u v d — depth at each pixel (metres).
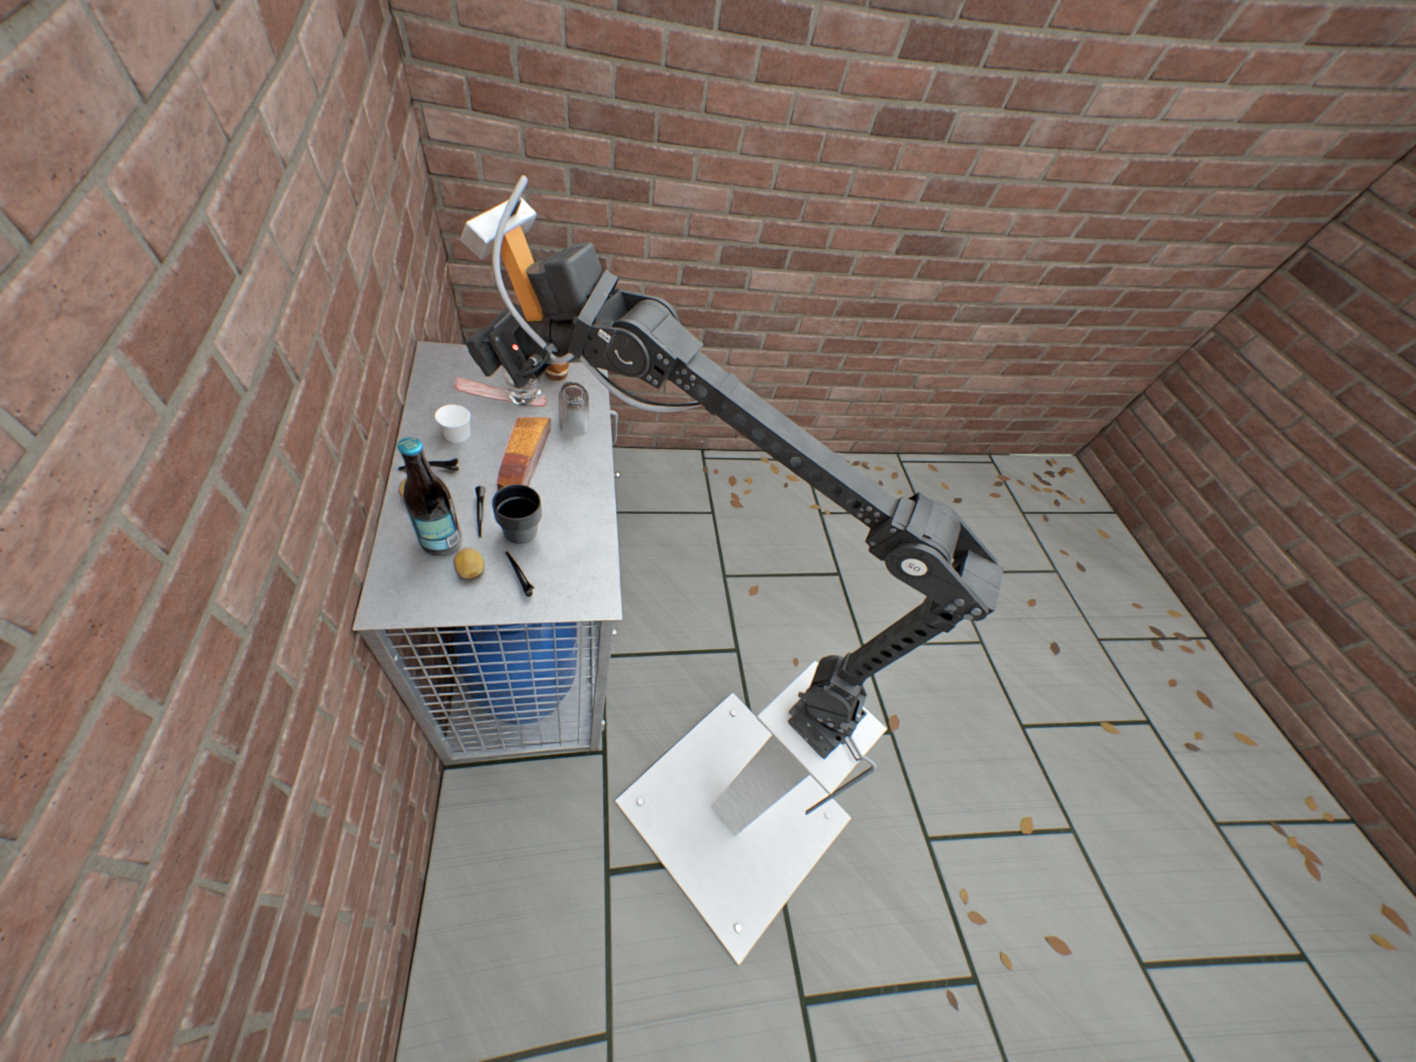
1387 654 1.960
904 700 2.024
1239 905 1.837
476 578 1.070
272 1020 0.805
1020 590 2.392
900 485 2.642
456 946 1.464
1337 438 2.057
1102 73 1.646
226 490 0.658
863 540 2.417
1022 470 2.824
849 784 1.178
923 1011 1.546
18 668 0.438
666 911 1.564
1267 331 2.240
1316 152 1.916
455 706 1.738
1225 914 1.816
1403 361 1.938
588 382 1.427
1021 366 2.419
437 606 1.027
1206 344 2.417
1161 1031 1.625
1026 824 1.851
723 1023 1.463
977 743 1.979
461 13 1.383
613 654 1.949
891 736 1.943
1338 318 2.072
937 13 1.488
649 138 1.598
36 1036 0.473
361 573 1.027
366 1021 1.153
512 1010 1.417
